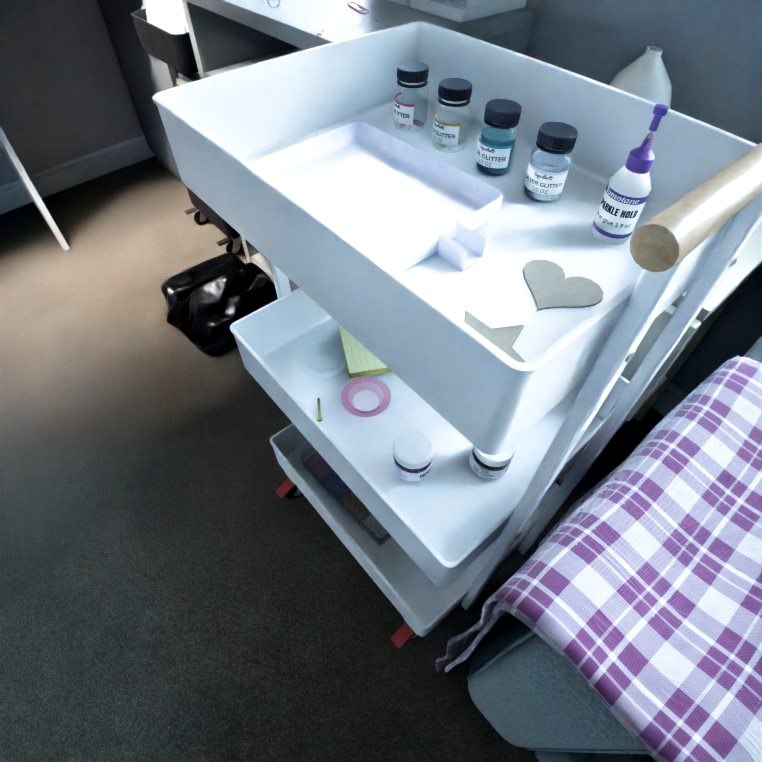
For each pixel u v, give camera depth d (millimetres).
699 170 394
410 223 417
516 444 618
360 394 667
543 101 471
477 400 255
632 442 1090
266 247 379
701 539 339
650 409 1146
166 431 1111
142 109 1670
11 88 1486
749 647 286
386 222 418
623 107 415
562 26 858
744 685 272
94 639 837
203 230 1596
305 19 734
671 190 421
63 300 1390
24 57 1458
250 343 680
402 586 786
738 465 374
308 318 729
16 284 1438
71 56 1541
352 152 497
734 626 296
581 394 311
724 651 286
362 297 296
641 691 273
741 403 407
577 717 352
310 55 475
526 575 328
